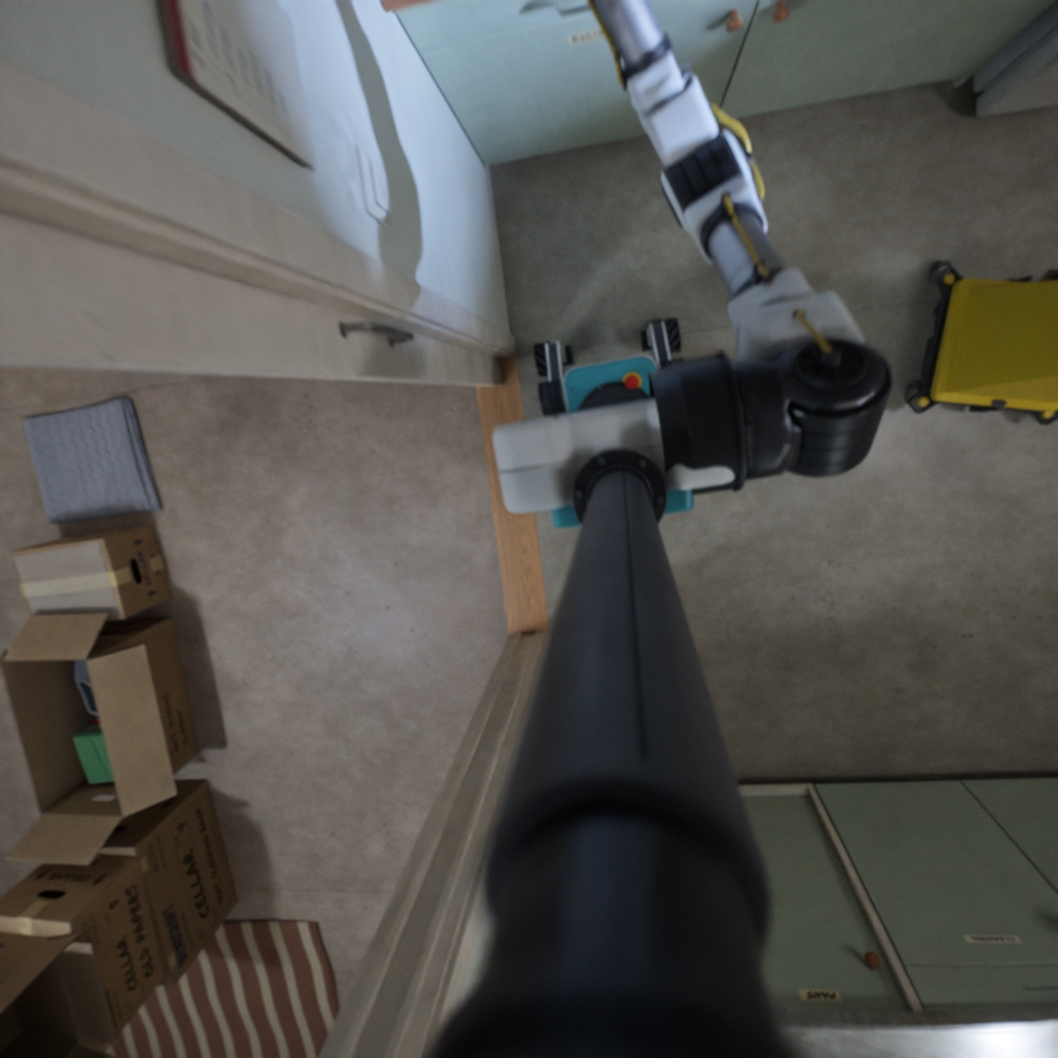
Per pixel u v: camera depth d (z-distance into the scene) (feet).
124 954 6.401
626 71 2.383
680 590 6.454
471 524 6.666
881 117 5.356
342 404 6.628
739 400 1.763
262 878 8.055
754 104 5.011
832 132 5.437
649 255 5.872
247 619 7.324
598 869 0.293
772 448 1.809
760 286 2.108
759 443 1.803
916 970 4.203
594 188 5.831
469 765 4.375
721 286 5.827
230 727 7.665
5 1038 5.995
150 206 1.338
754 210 2.324
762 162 5.570
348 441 6.698
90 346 1.364
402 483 6.696
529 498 1.942
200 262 1.669
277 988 8.367
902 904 4.741
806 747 6.572
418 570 6.864
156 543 7.291
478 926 3.198
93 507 7.233
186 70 1.499
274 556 7.106
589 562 0.844
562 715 0.431
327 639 7.209
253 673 7.458
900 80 4.869
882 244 5.548
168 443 7.038
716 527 6.271
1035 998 3.872
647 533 1.031
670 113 2.393
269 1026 8.531
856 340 1.866
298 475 6.866
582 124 5.011
